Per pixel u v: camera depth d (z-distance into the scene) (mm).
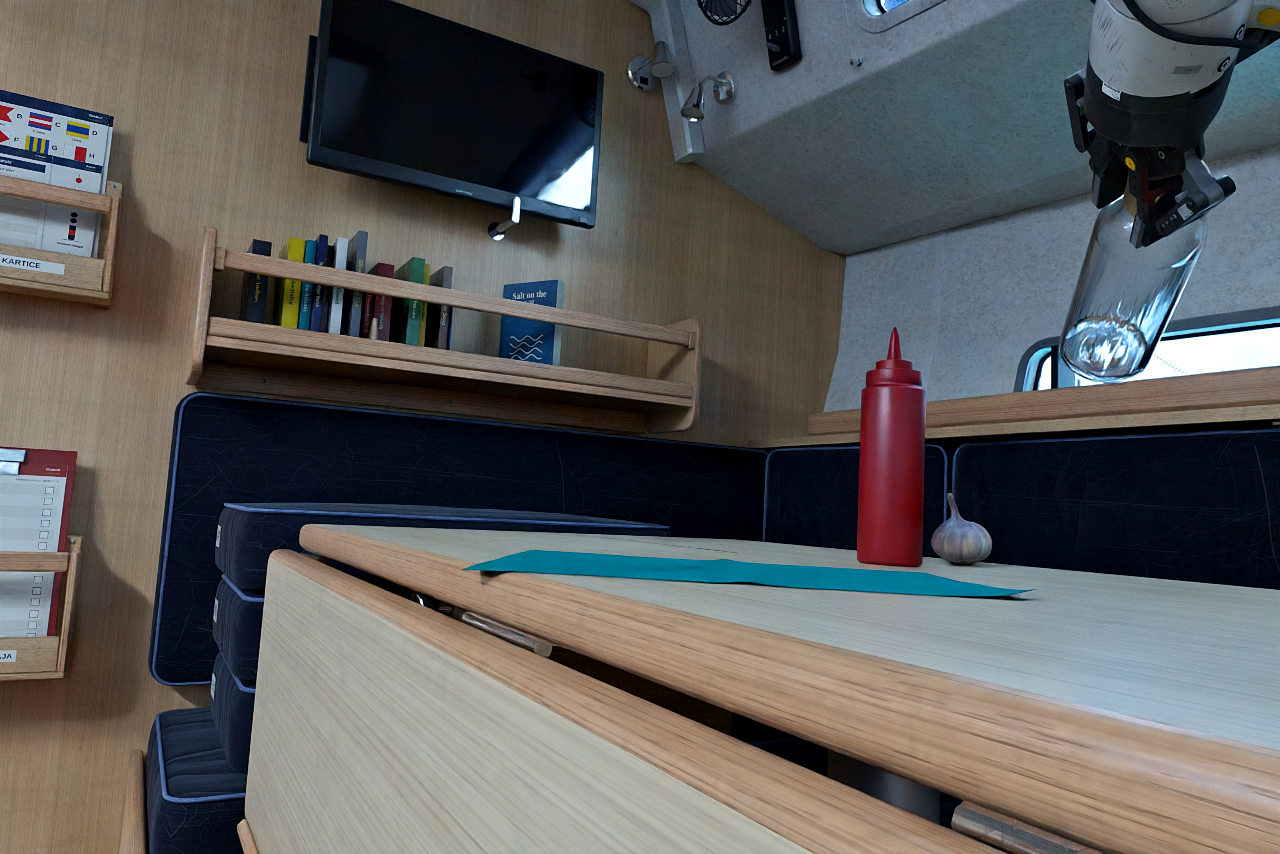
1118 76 481
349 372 1501
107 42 1418
